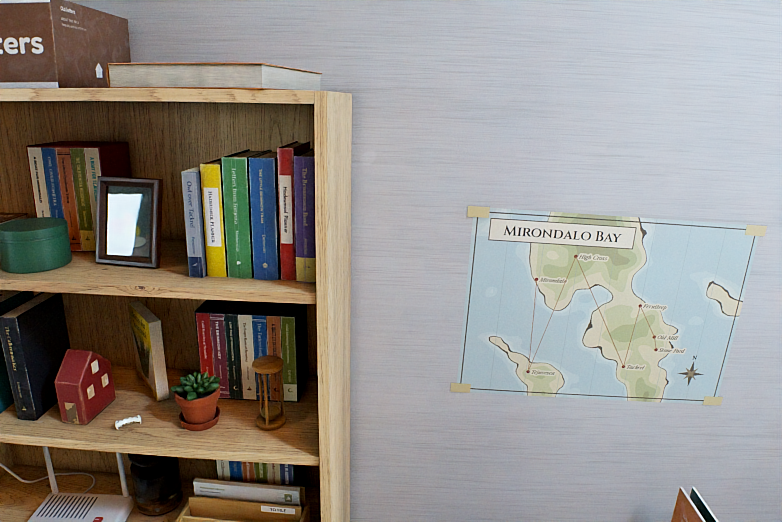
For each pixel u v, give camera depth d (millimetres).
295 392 1047
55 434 917
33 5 729
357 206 1091
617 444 1229
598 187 1064
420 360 1183
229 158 812
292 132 1016
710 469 1242
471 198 1079
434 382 1198
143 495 1108
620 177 1057
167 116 1015
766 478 1246
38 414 958
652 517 1286
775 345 1147
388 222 1098
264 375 931
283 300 816
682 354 1158
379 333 1168
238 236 846
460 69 1010
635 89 1009
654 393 1187
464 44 997
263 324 1008
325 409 861
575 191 1068
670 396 1188
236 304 1045
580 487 1266
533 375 1183
